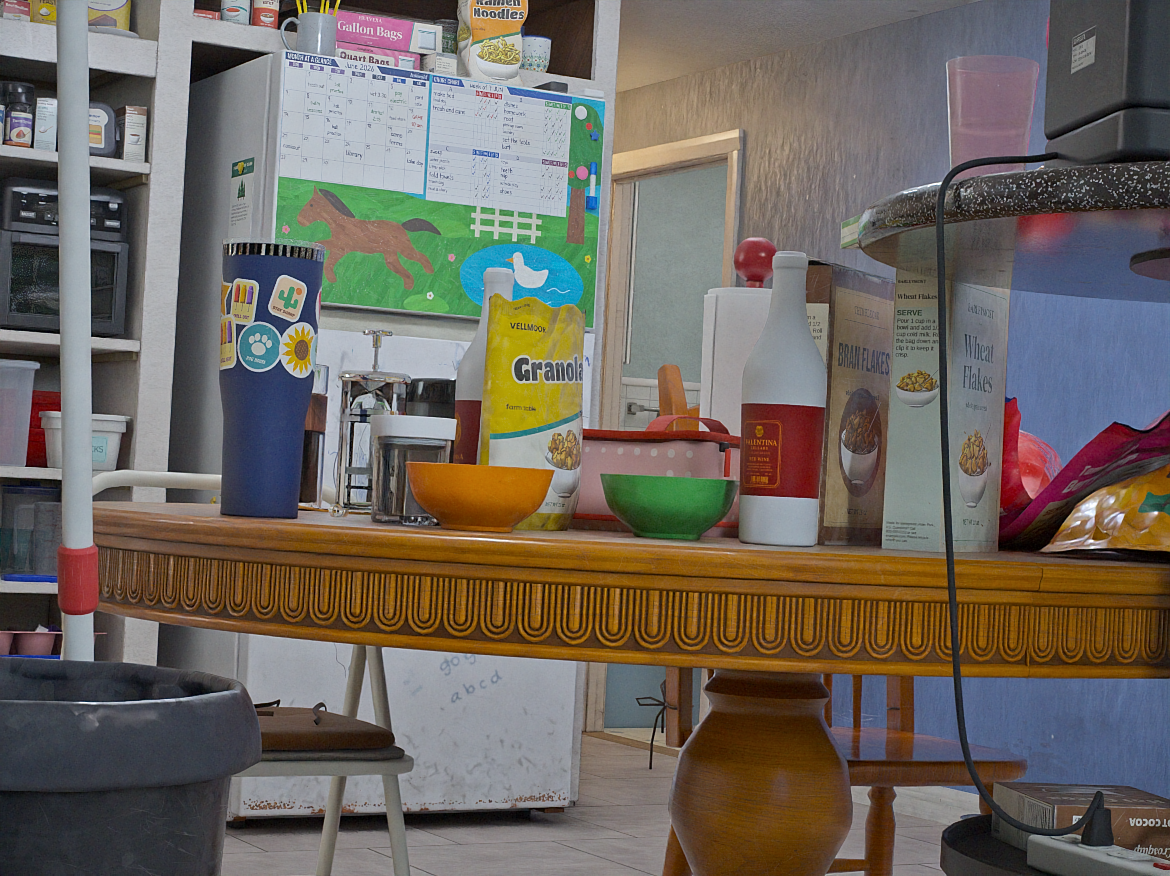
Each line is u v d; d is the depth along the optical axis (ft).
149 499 16.481
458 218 16.767
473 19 17.205
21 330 16.576
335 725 9.433
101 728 4.795
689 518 7.011
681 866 10.845
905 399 7.343
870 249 6.419
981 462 7.626
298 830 16.402
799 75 21.045
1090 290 7.244
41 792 4.779
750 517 6.912
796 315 6.947
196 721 4.973
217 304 16.902
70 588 5.740
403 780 16.575
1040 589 6.449
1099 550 8.865
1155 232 5.705
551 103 17.158
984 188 5.579
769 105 21.456
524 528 7.286
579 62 18.678
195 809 5.066
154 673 5.712
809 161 20.824
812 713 8.436
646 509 6.999
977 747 10.694
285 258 7.007
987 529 7.716
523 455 7.216
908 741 10.911
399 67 16.528
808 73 20.919
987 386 7.655
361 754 9.118
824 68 20.699
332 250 16.248
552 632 6.218
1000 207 5.534
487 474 6.519
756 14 19.782
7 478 17.919
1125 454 7.980
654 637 6.191
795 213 20.974
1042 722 17.616
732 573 6.160
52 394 16.995
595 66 18.388
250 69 16.576
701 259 28.341
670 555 6.143
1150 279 6.820
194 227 17.446
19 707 4.738
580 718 18.365
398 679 16.547
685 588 6.179
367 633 6.369
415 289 16.590
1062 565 6.507
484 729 16.916
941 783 10.065
